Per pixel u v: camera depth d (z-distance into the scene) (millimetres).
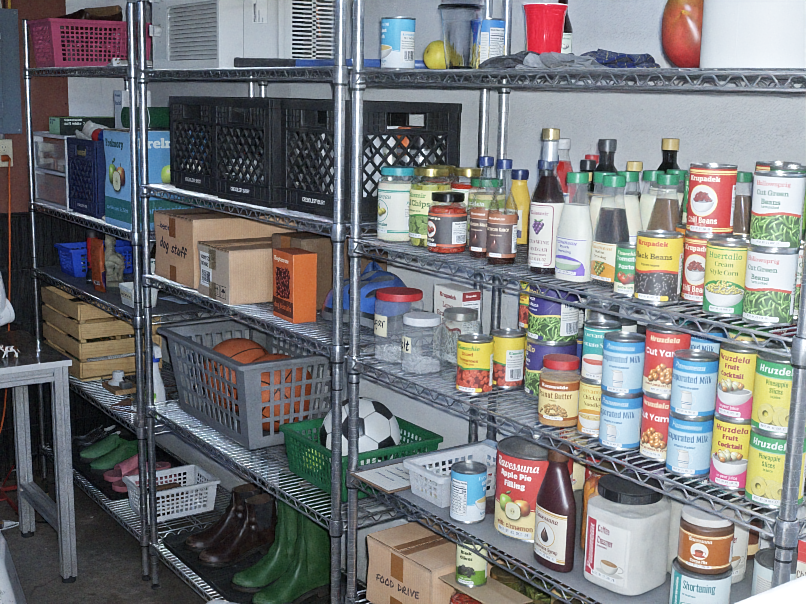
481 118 2745
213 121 3044
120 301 3879
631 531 1939
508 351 2278
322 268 3006
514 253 2139
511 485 2197
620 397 1887
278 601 3235
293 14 3123
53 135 4227
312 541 3298
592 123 2543
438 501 2380
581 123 2572
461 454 2537
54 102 4634
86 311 4220
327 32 3228
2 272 4619
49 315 4504
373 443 2875
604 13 2479
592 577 2011
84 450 4509
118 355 4398
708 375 1746
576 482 2488
